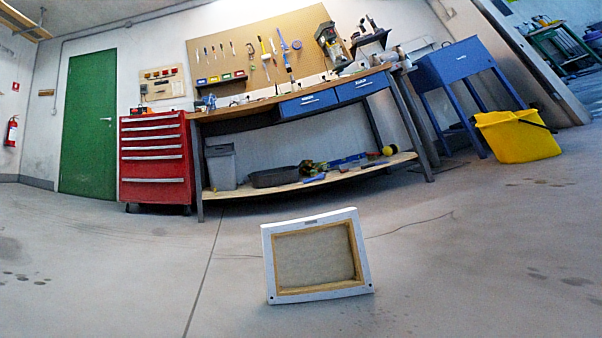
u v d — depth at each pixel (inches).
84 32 148.15
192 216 55.21
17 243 34.00
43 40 163.69
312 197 46.03
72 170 99.20
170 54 111.27
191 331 12.29
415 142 30.05
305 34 81.38
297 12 87.99
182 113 75.47
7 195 74.21
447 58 34.67
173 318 14.63
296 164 58.97
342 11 76.91
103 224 52.20
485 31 30.82
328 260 14.44
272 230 19.42
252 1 103.78
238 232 37.39
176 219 54.15
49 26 146.88
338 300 10.57
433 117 36.39
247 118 75.86
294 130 65.91
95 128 107.91
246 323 11.86
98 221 54.82
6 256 27.71
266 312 12.60
